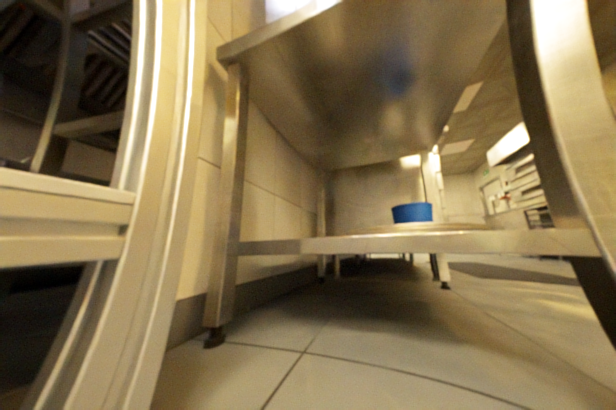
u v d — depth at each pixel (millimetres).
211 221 478
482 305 617
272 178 764
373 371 286
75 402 153
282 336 401
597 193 242
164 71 219
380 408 227
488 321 488
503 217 4103
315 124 750
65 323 175
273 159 785
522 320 513
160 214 205
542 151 280
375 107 671
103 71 2288
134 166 194
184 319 405
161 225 204
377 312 533
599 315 247
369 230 397
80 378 154
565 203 257
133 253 176
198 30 266
